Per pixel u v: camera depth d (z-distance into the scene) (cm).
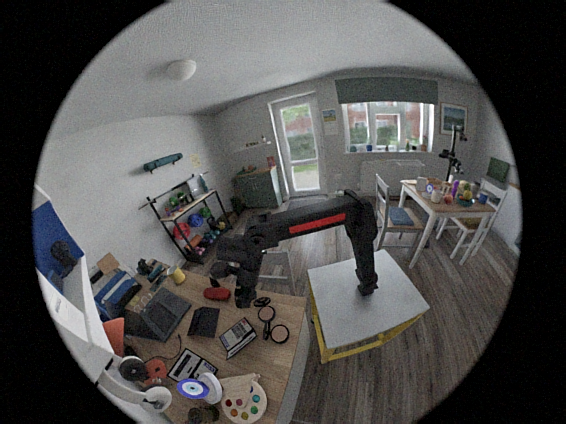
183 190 211.1
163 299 63.7
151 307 59.1
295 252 181.7
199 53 67.6
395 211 129.5
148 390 12.7
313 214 27.8
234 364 36.8
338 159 247.1
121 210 121.9
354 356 72.8
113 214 112.6
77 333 6.4
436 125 144.9
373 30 51.9
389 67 113.8
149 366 31.5
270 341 43.0
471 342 35.7
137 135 129.2
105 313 38.3
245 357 38.8
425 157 183.3
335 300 50.9
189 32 42.3
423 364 47.0
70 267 25.0
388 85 141.3
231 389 26.2
